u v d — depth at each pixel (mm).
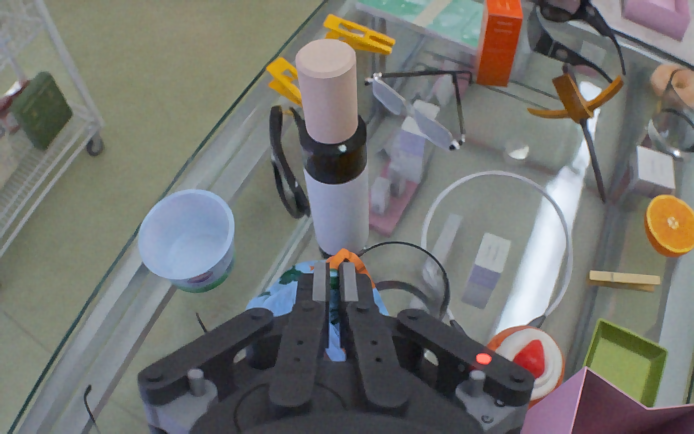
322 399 146
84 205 1704
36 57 2199
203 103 1914
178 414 145
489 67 602
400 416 135
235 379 174
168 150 1804
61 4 2441
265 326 182
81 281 1550
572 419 218
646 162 525
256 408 141
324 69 309
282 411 132
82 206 1702
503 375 155
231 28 2147
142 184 1734
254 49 2059
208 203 499
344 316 202
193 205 505
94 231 1646
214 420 135
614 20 704
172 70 2030
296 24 2130
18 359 1413
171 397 149
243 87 1944
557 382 390
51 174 1790
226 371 169
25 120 1495
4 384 1368
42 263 1591
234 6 2236
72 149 1847
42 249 1620
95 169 1785
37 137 1576
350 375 157
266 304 375
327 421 101
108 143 1846
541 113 572
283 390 137
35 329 1467
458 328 462
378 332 169
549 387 378
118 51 2138
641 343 433
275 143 517
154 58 2083
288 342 163
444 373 172
